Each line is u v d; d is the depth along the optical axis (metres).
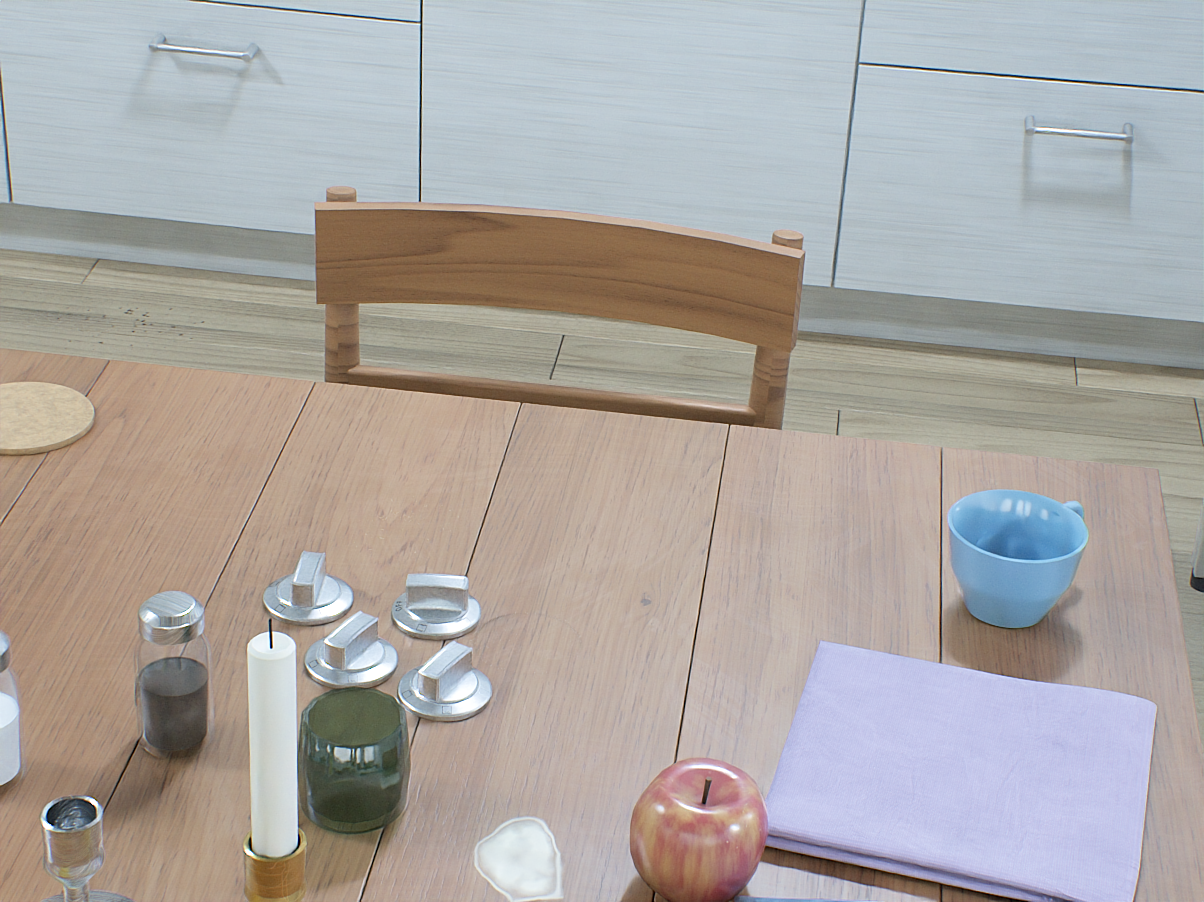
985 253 3.331
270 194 3.421
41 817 1.173
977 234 3.319
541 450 1.666
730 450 1.679
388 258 1.875
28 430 1.644
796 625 1.494
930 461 1.680
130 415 1.679
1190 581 2.951
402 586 1.509
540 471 1.641
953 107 3.234
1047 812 1.338
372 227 1.860
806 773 1.355
